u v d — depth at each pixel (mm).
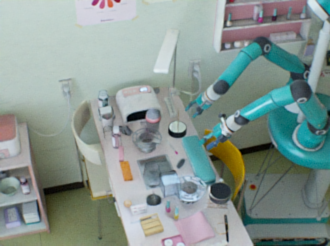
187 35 2456
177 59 2547
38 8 2092
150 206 2014
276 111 2346
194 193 2000
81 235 2742
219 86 2047
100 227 2658
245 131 3136
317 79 2082
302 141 2113
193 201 2023
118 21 2273
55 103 2500
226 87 2054
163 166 2195
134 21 2301
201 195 1994
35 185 2426
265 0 2343
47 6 2100
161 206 2016
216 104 2876
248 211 2626
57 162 2807
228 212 2000
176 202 2035
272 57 2135
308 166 2147
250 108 1870
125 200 1996
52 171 2847
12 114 2459
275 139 2236
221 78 2064
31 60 2271
